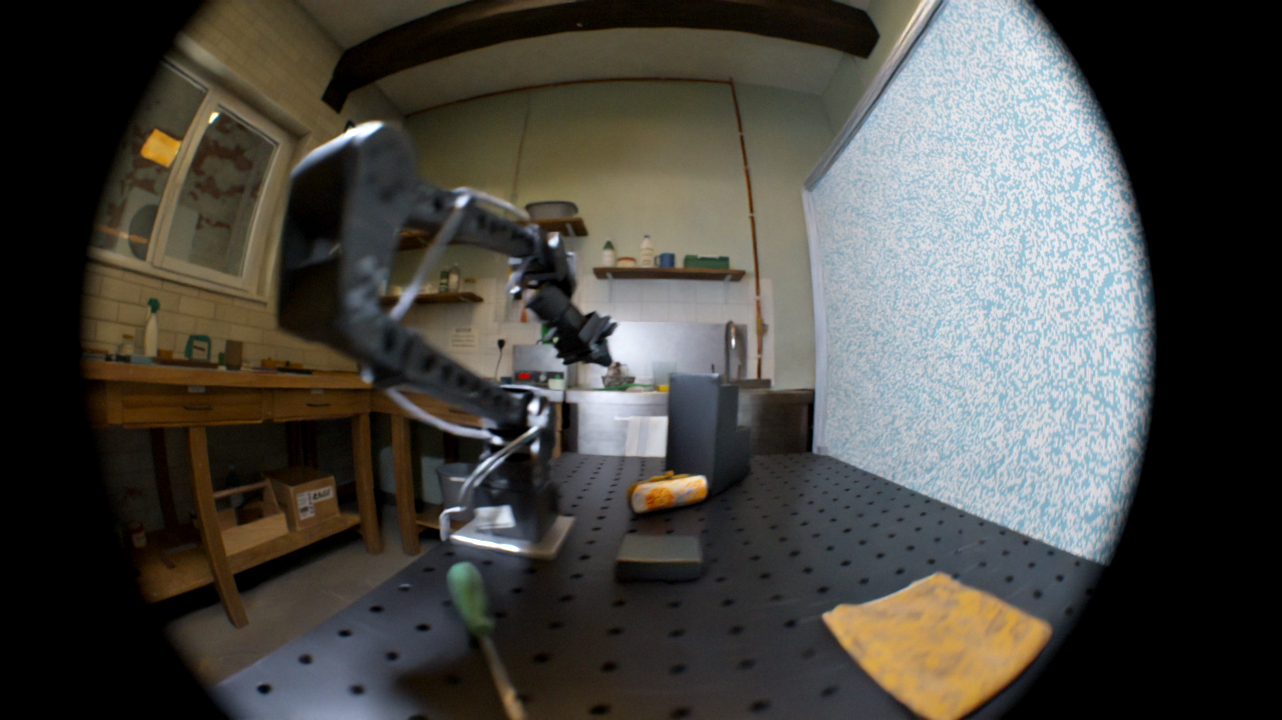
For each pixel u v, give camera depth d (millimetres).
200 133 784
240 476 1165
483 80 2252
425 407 1601
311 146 1571
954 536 318
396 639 202
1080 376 186
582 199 2257
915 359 595
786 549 416
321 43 1304
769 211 2150
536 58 2079
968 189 385
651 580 366
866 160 715
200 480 576
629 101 2300
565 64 2166
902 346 645
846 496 595
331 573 1149
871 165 697
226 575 565
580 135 2304
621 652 235
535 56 2057
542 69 2204
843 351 941
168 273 738
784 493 669
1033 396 273
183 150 718
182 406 548
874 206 719
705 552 436
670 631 265
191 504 791
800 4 1266
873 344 773
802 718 132
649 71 2240
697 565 360
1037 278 262
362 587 1135
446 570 345
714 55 2001
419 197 260
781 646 220
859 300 842
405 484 1587
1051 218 217
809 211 1090
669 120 2260
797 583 323
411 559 1522
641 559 369
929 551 307
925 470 522
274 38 927
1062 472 195
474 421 1574
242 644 462
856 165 770
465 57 1965
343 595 1024
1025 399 289
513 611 287
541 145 2322
